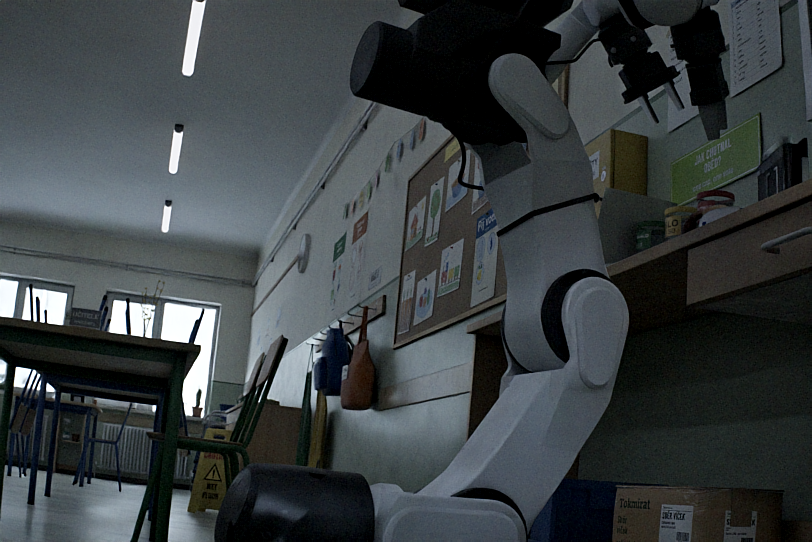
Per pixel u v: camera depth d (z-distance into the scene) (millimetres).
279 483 1162
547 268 1367
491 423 1365
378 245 5652
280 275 10007
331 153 7863
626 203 2310
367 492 1202
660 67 1826
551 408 1319
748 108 2092
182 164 9105
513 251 1430
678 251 1642
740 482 1926
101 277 12010
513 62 1359
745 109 2104
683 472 2154
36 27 6257
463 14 1364
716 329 2115
